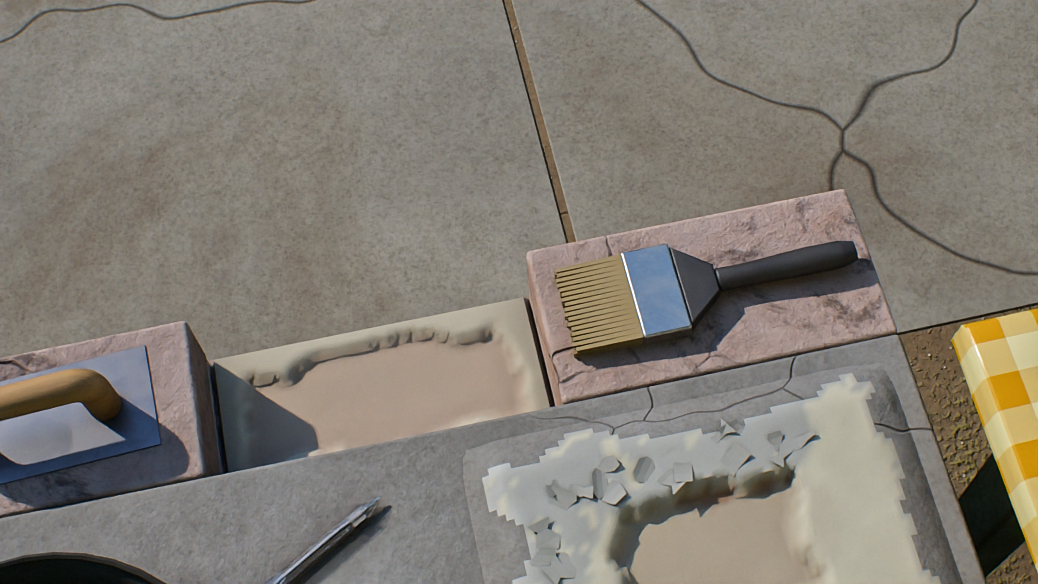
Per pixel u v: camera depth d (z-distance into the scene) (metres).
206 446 0.995
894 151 1.892
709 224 1.045
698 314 0.996
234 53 2.002
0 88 1.990
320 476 0.965
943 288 1.795
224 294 1.824
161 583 0.819
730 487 0.945
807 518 0.925
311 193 1.890
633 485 0.940
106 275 1.843
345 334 1.083
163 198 1.894
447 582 0.928
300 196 1.888
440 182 1.891
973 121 1.910
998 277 1.800
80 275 1.844
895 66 1.956
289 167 1.910
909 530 0.919
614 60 1.974
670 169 1.889
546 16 2.013
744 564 0.924
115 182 1.909
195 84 1.979
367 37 2.006
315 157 1.916
